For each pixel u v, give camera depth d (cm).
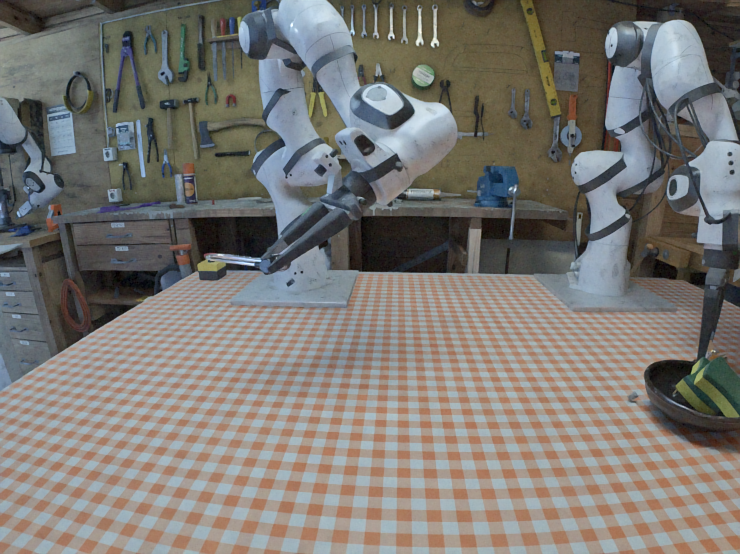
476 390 61.0
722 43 165.2
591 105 175.2
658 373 56.8
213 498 39.7
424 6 167.4
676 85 61.1
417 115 58.0
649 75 68.9
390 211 152.9
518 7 163.6
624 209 95.4
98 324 218.6
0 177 189.2
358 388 62.1
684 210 61.3
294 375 66.0
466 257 157.1
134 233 165.4
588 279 102.8
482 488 41.4
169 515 36.8
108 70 185.7
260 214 157.2
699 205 57.2
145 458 44.9
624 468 42.2
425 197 178.5
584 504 37.8
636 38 68.4
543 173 188.4
